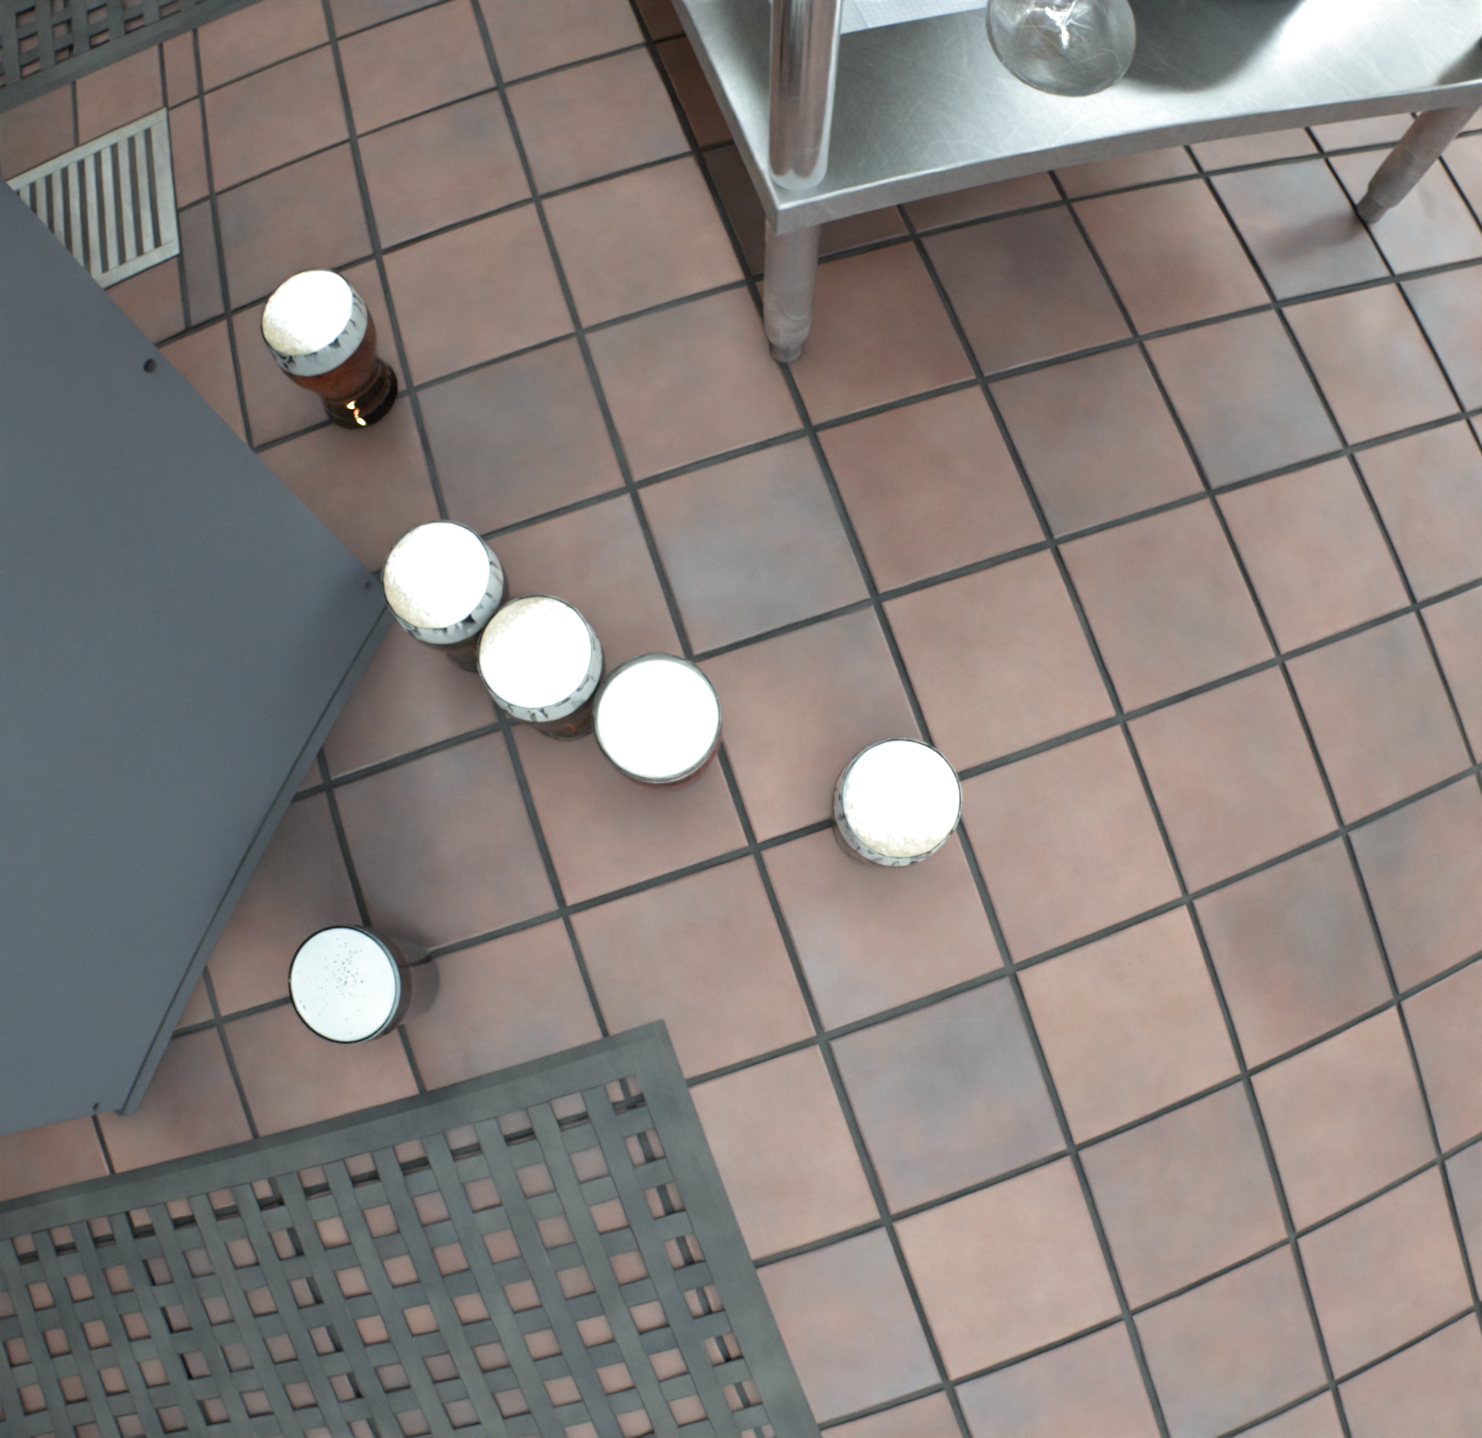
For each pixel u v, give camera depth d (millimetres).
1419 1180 920
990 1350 894
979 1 804
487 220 1069
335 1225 904
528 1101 923
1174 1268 907
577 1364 883
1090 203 1082
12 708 546
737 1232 910
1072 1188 920
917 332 1051
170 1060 925
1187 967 954
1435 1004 949
